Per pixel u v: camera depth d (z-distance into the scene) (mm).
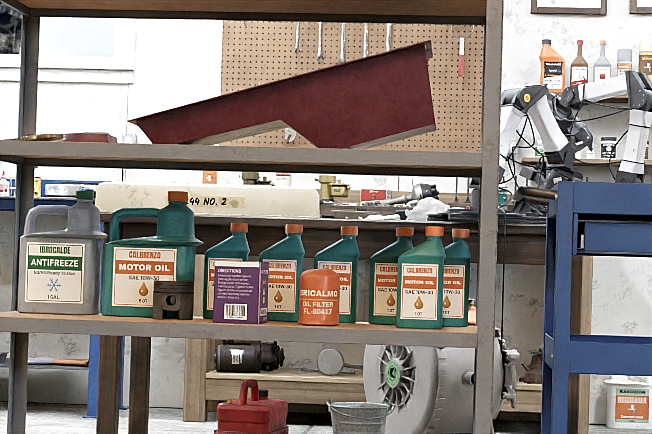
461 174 4069
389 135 3809
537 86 4980
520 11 7204
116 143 3701
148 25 7338
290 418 6986
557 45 7186
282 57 7259
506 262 5008
